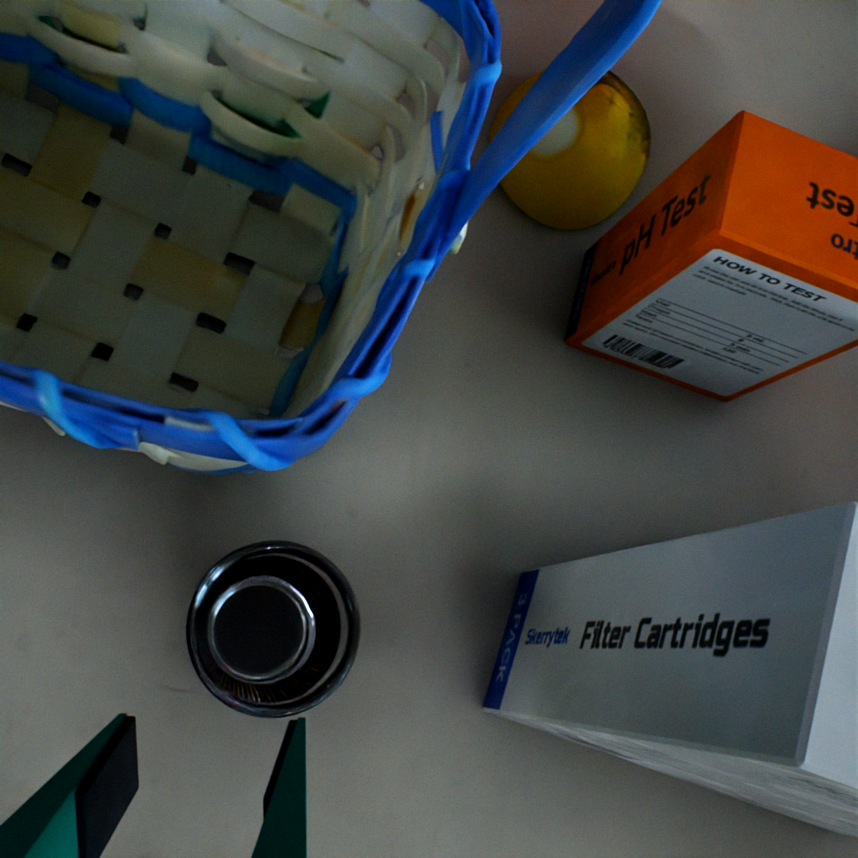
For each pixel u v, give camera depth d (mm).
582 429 380
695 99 422
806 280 293
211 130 342
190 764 322
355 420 358
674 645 237
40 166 344
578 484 375
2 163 345
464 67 397
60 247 342
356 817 332
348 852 329
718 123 423
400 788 337
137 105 337
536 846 345
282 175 351
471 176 243
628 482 380
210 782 323
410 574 352
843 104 441
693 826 360
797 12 445
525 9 410
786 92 435
